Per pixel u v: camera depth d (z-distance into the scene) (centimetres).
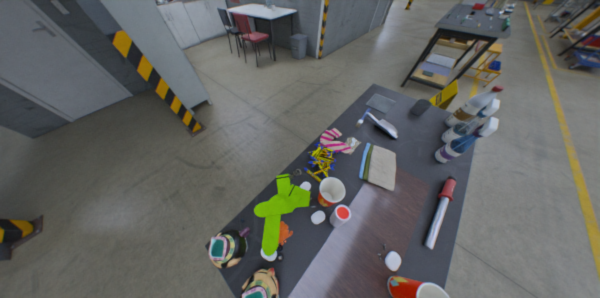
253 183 143.3
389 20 467.7
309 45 298.4
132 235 118.5
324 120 192.4
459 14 181.8
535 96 210.0
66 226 124.0
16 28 148.3
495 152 154.1
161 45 144.0
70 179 152.6
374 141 75.4
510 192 128.2
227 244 37.4
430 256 46.3
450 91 136.0
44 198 140.3
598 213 114.7
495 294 90.2
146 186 144.9
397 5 603.7
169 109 220.0
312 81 251.3
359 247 48.5
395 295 38.4
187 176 150.2
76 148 179.5
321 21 252.3
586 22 318.0
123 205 133.9
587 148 152.7
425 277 43.3
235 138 179.2
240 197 135.4
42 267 106.5
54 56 173.6
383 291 41.7
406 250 47.6
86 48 187.1
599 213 114.7
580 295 87.7
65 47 175.9
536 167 141.7
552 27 396.2
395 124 82.2
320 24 256.7
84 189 144.9
